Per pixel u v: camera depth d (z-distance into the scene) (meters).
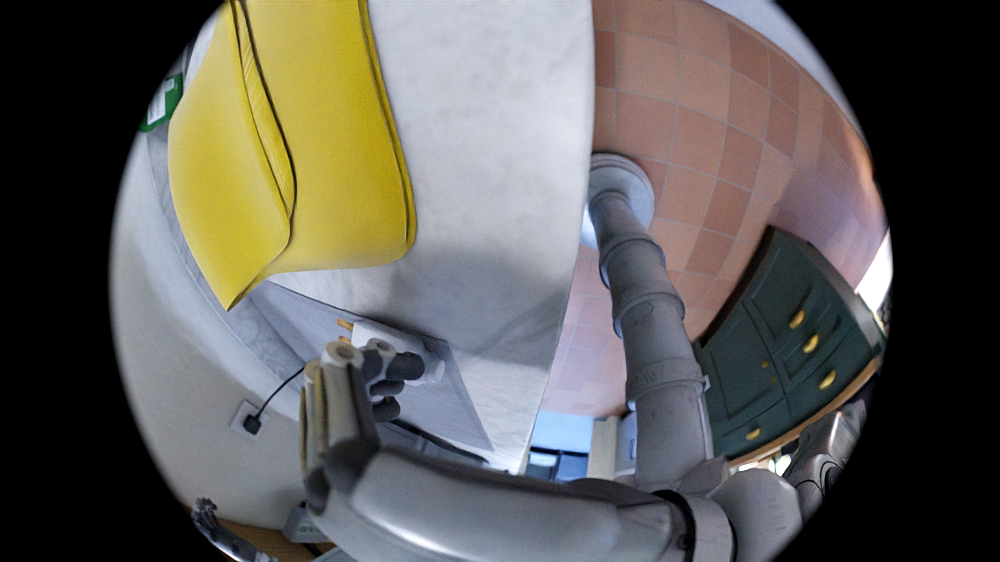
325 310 0.119
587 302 1.203
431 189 0.051
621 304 0.338
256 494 0.146
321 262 0.079
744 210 0.604
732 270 0.790
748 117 0.367
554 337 0.073
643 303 0.310
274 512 0.162
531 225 0.050
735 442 0.485
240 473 0.137
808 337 0.270
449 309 0.078
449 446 0.439
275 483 0.219
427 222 0.057
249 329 0.258
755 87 0.260
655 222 0.820
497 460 0.405
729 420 0.594
